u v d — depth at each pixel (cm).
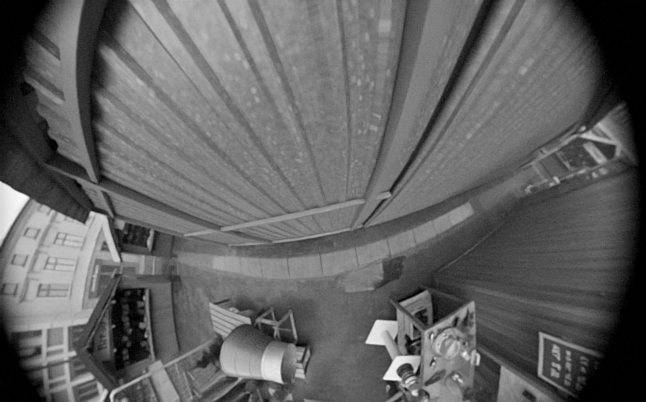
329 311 120.9
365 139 29.0
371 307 109.3
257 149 26.6
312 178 42.6
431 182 51.0
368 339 85.5
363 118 22.6
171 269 221.0
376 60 9.5
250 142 24.1
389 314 96.3
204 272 184.5
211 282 171.3
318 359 84.0
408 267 116.5
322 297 132.1
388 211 95.1
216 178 33.1
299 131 24.3
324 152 33.2
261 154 28.5
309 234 155.3
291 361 55.7
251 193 47.1
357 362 69.9
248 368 33.0
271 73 11.2
